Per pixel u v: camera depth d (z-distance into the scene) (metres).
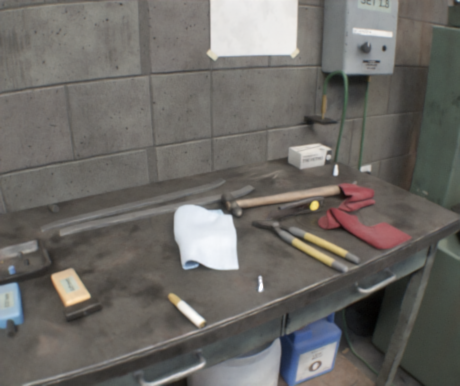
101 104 0.944
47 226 0.833
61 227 0.840
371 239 0.768
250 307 0.603
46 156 0.920
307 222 0.865
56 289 0.627
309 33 1.172
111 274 0.681
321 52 1.222
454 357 1.221
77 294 0.592
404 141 1.622
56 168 0.945
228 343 0.653
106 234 0.814
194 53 1.015
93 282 0.658
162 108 1.030
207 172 1.156
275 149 1.274
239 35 1.057
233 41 1.055
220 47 1.043
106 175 1.021
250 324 0.607
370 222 0.861
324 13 1.163
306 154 1.172
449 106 1.292
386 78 1.423
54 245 0.769
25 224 0.851
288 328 0.724
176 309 0.598
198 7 0.970
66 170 0.960
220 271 0.694
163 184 1.071
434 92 1.335
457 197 1.438
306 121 1.298
